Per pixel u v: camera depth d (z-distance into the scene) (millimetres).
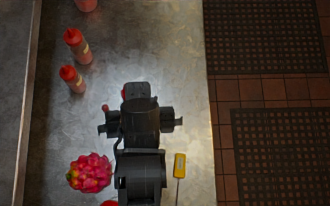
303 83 1964
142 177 387
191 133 914
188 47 995
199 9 1037
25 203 839
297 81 1967
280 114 1899
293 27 2072
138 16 1019
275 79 1964
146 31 1005
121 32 999
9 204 628
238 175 1777
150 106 440
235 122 1866
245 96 1923
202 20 1025
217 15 2079
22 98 691
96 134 901
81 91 923
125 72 961
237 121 1874
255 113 1889
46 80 941
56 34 987
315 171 1810
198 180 877
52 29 991
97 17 1011
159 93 946
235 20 2068
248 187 1761
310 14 2112
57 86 938
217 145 1826
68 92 934
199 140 909
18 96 692
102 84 946
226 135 1846
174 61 979
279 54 2015
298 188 1777
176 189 867
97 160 797
